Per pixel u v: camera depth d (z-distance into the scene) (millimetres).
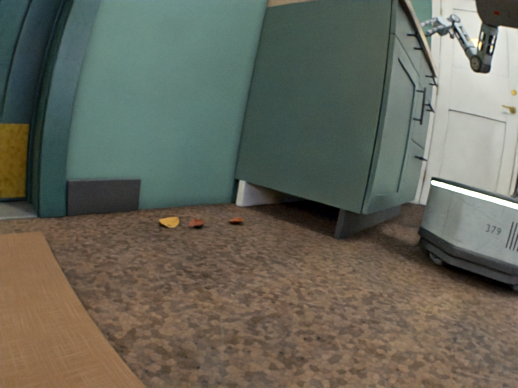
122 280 452
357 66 866
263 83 1085
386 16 786
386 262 789
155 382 258
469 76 1989
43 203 598
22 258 391
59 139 600
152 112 827
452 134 2153
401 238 1090
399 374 327
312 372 326
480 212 658
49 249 460
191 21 825
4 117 551
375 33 816
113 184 771
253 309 460
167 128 888
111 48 651
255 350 356
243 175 1161
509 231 601
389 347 392
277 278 593
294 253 756
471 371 320
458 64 2041
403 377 320
